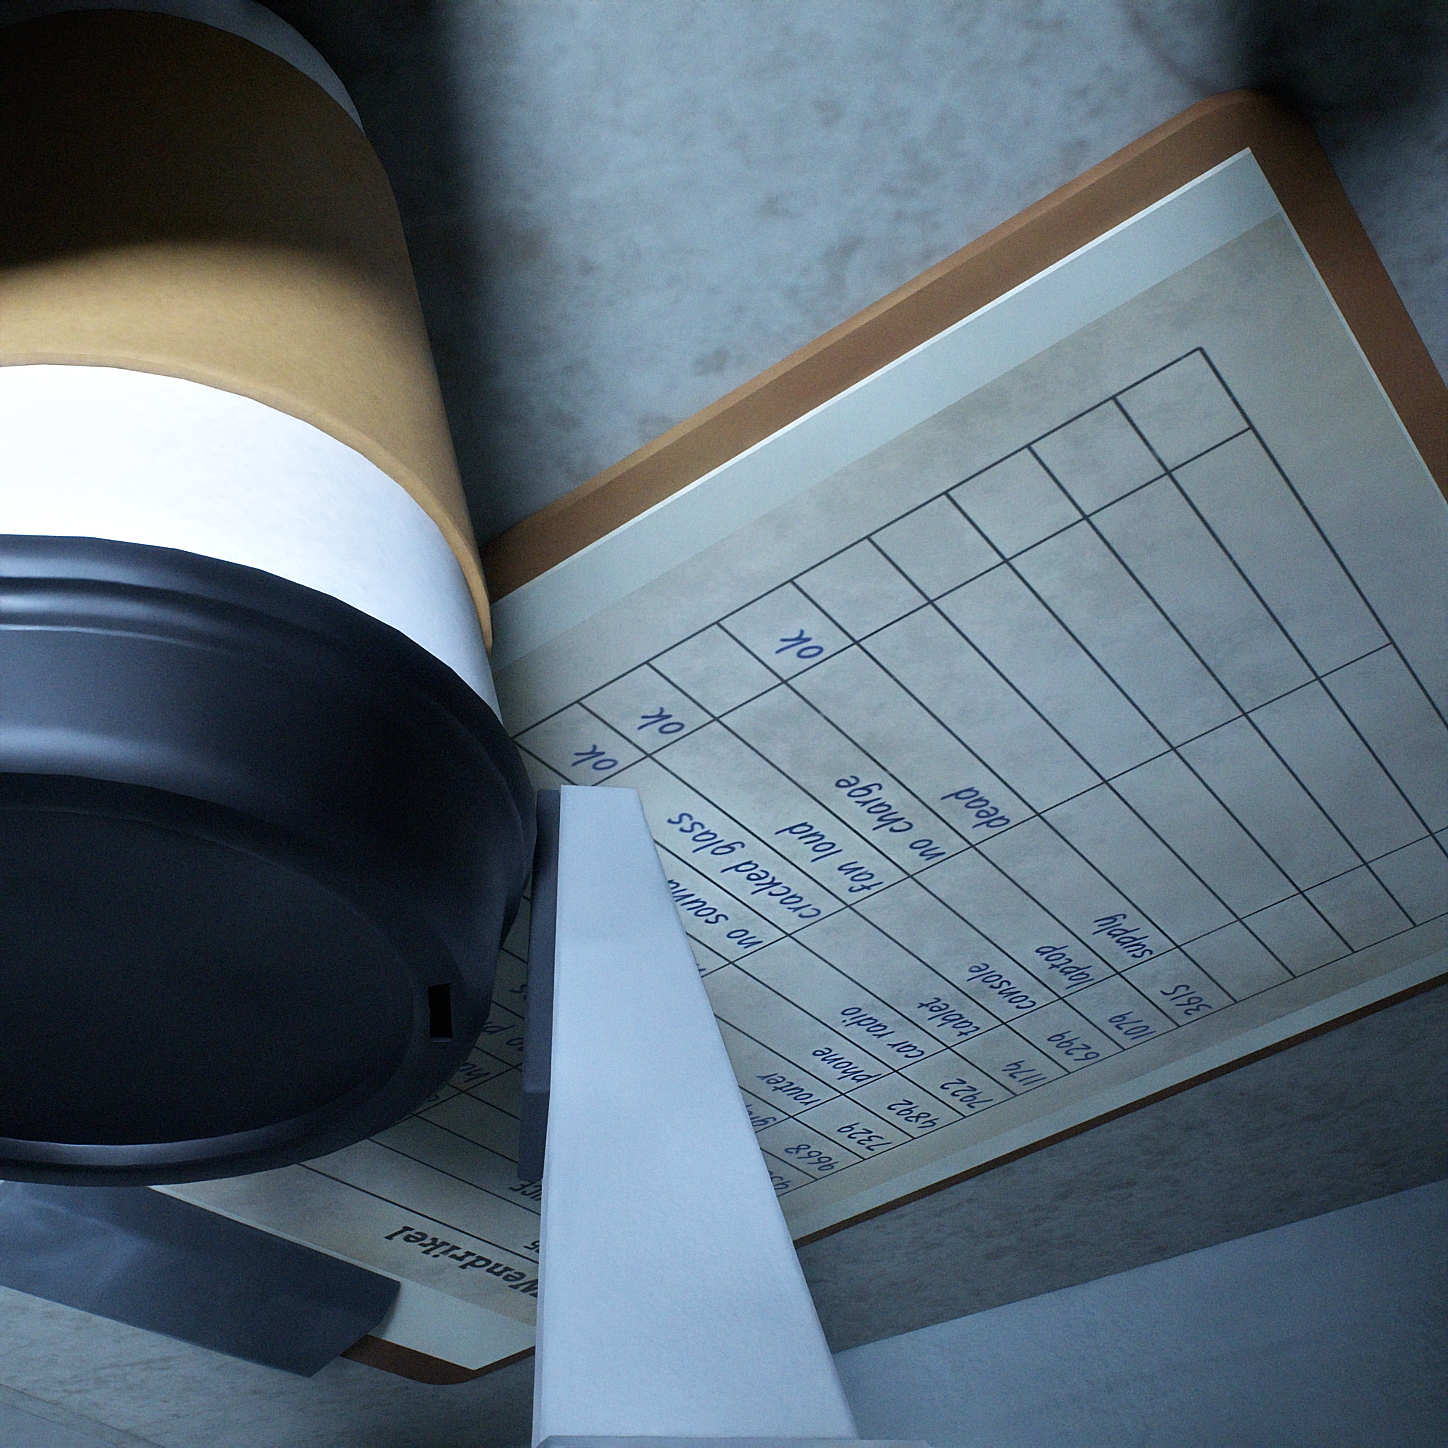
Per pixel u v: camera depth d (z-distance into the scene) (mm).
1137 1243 470
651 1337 119
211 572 117
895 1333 496
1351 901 345
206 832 115
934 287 224
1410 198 226
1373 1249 483
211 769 113
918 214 219
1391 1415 459
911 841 311
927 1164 408
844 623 267
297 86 172
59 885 122
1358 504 261
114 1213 365
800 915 324
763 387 232
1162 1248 475
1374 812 323
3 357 128
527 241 215
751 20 197
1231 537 263
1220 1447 471
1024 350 232
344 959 131
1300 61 209
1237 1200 457
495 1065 350
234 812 114
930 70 204
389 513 138
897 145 211
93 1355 440
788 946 331
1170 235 221
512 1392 493
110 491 120
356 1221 393
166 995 133
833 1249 448
